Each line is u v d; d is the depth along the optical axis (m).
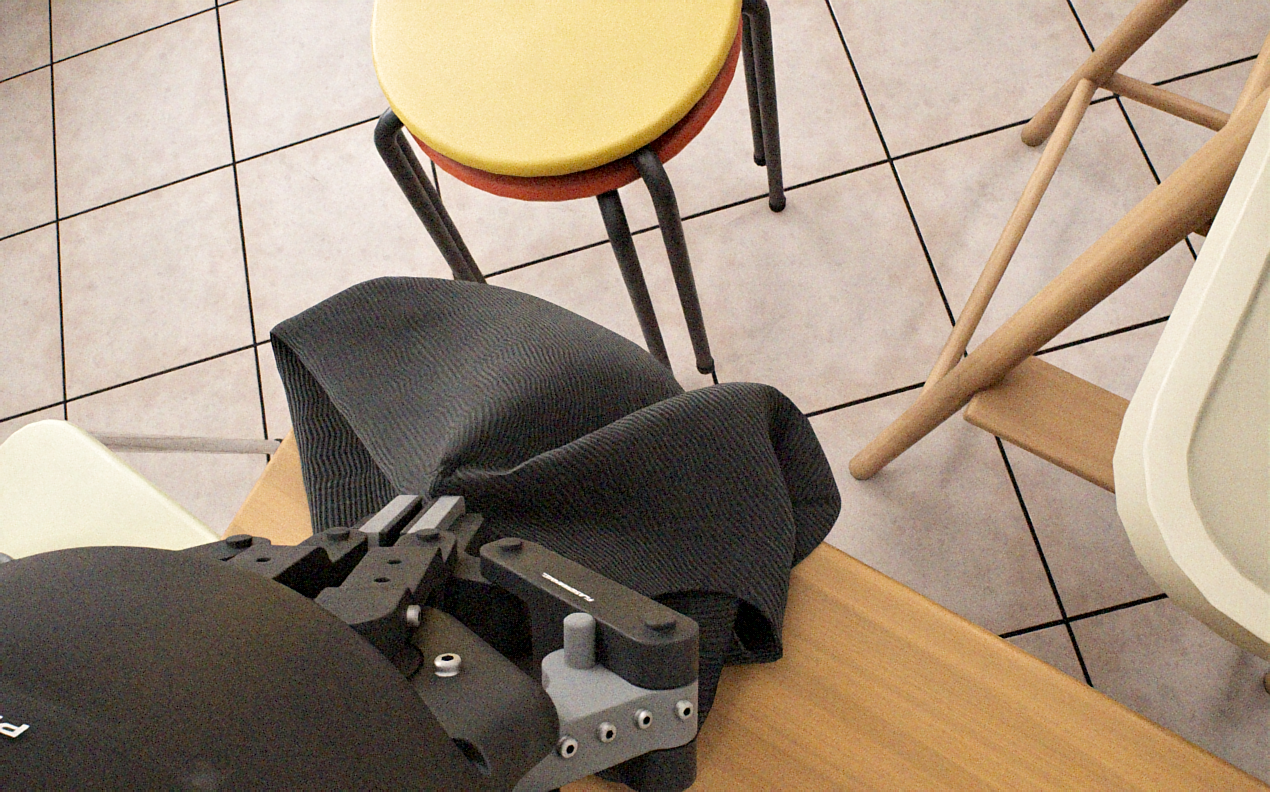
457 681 0.110
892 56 1.130
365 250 1.179
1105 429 0.667
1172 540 0.229
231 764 0.058
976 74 1.105
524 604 0.161
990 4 1.128
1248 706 0.873
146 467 1.146
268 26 1.312
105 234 1.258
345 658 0.078
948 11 1.135
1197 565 0.227
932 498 0.977
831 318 1.050
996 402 0.685
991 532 0.957
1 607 0.066
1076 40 1.095
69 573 0.074
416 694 0.084
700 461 0.258
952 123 1.092
